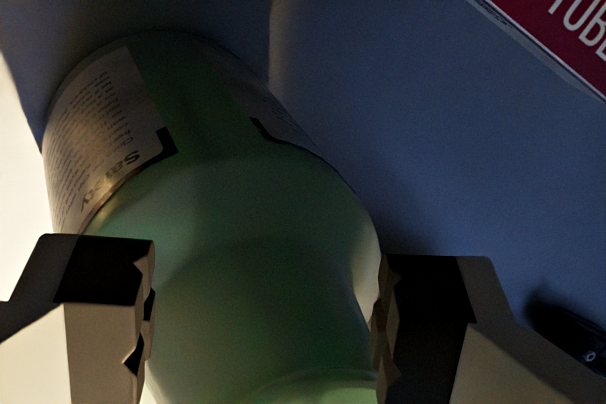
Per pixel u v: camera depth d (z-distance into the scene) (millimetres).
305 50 324
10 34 283
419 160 369
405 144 362
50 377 95
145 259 103
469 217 395
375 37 332
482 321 97
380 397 106
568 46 317
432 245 395
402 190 374
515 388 91
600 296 456
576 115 388
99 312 94
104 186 212
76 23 289
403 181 371
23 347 89
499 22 331
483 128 373
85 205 215
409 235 388
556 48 316
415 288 102
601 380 88
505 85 365
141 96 243
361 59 335
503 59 359
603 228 431
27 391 92
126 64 268
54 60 293
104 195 209
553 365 90
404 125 357
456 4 338
